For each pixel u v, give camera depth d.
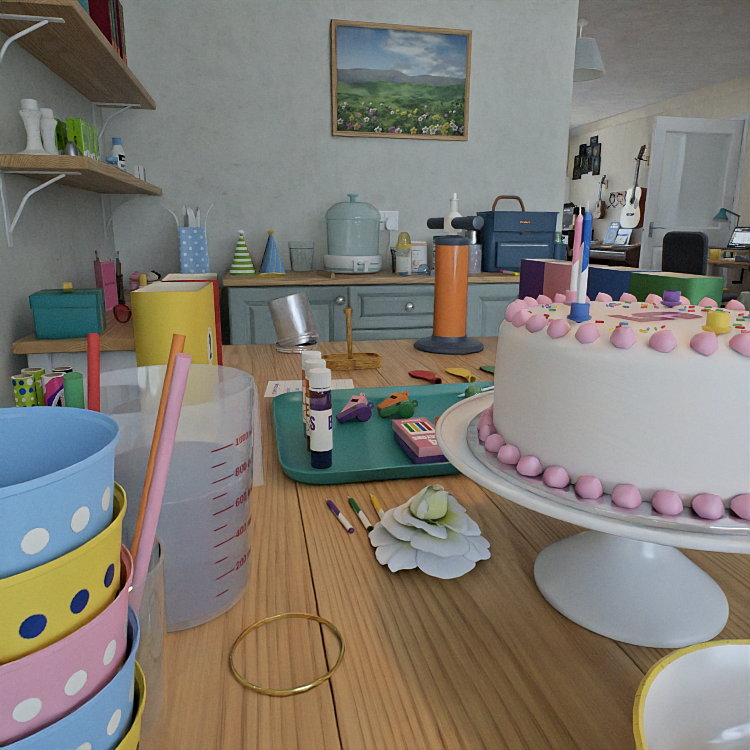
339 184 2.534
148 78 2.290
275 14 2.332
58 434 0.208
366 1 2.391
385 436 0.716
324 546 0.473
